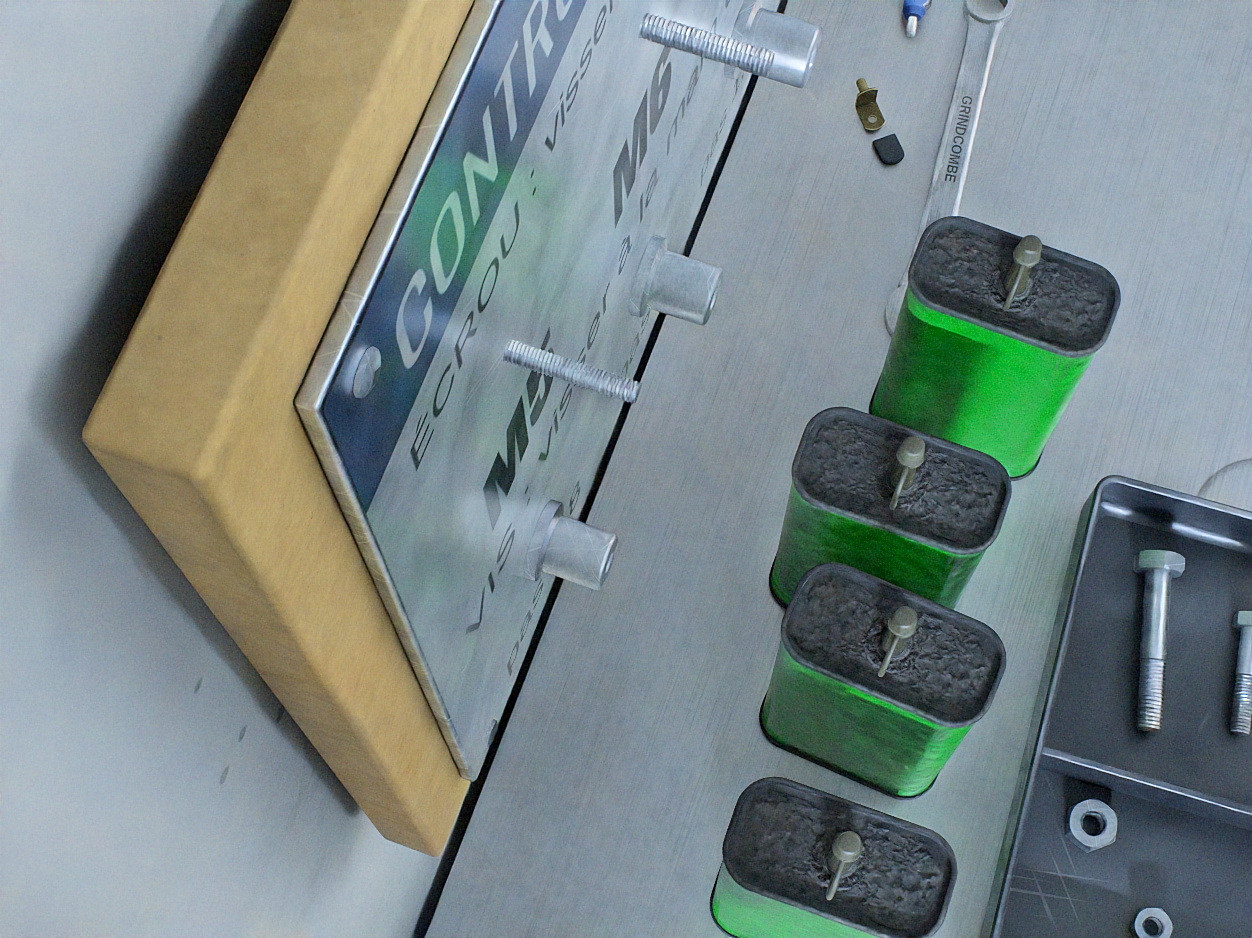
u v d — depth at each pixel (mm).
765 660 741
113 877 353
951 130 812
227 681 382
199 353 252
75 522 282
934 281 659
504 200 337
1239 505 761
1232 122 819
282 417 270
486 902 711
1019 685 737
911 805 722
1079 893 707
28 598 275
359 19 269
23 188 234
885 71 829
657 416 776
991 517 630
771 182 811
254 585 292
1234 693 727
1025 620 746
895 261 798
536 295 390
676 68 463
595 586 486
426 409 332
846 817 598
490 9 293
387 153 277
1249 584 746
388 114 272
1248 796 718
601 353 493
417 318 306
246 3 281
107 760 329
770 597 750
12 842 300
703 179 571
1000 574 752
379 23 269
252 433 260
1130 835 714
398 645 393
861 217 805
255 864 451
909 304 669
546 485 478
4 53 219
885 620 618
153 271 280
